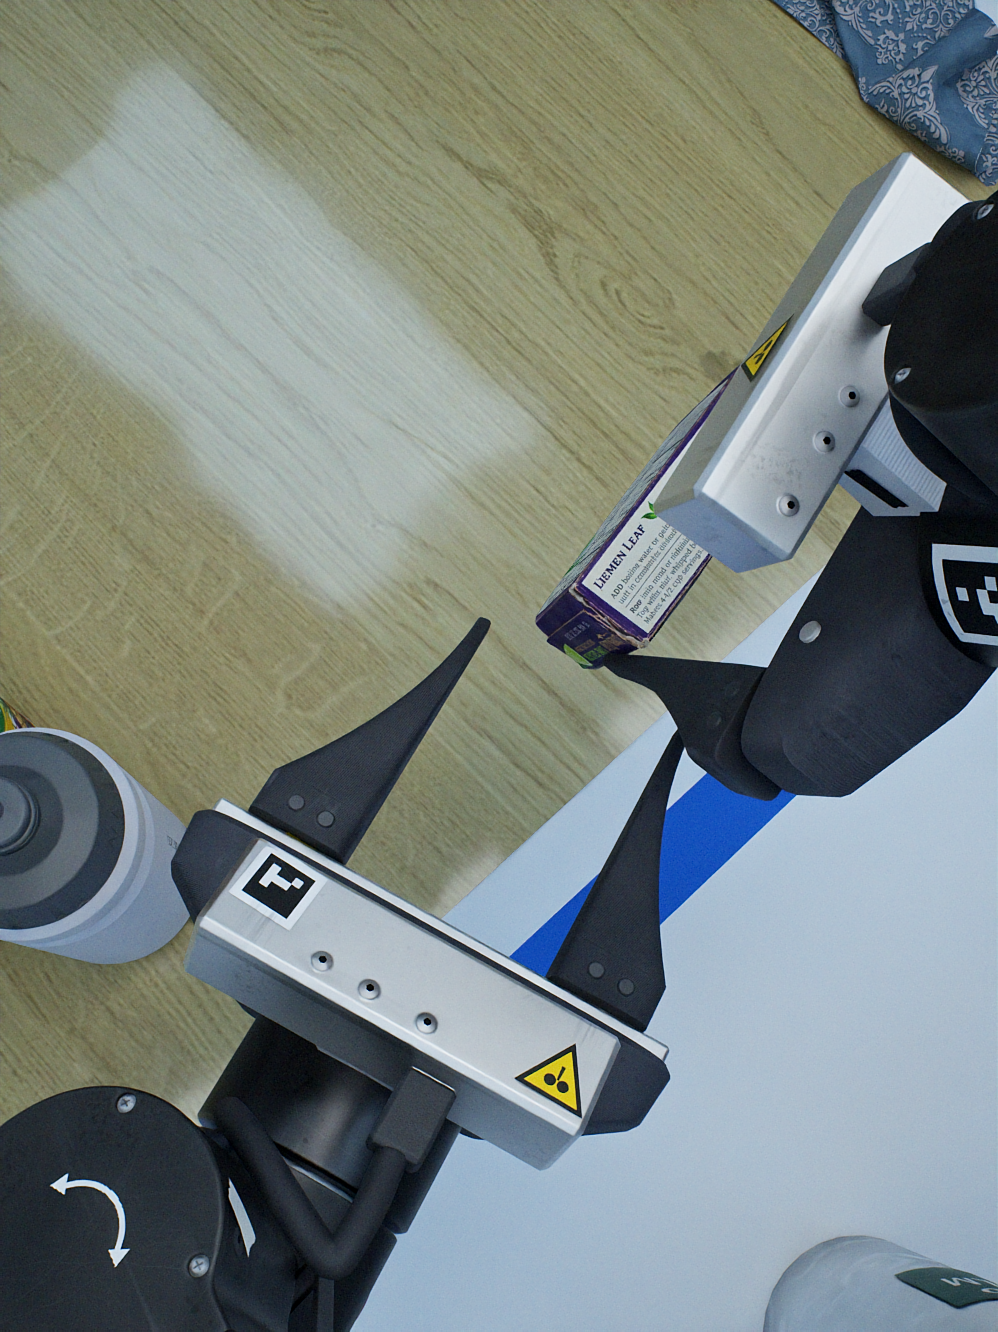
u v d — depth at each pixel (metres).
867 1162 0.654
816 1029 0.667
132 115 0.758
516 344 0.740
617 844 0.412
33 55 0.763
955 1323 0.464
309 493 0.714
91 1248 0.278
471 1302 0.630
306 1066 0.348
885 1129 0.658
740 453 0.296
